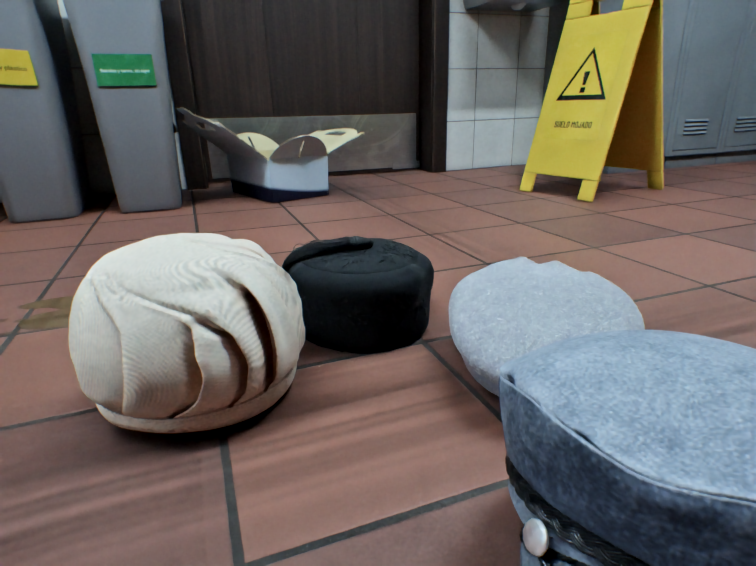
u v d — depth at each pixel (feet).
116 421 1.467
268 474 1.346
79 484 1.327
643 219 4.042
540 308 1.545
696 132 6.758
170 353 1.343
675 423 0.683
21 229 4.191
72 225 4.294
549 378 0.792
